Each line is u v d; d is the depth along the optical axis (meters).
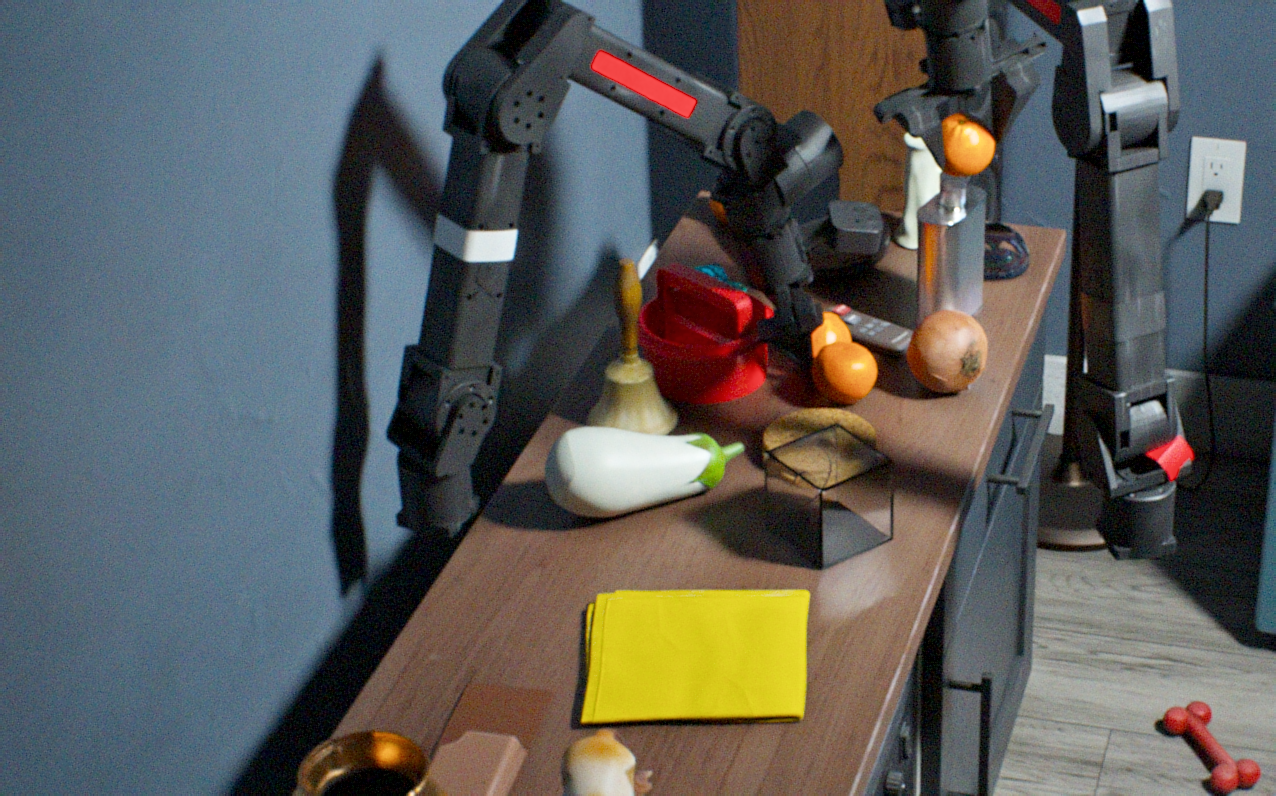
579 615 2.008
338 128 2.039
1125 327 2.011
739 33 2.702
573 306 2.694
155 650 1.827
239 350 1.909
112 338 1.709
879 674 1.946
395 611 2.290
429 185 2.249
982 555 2.408
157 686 1.836
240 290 1.898
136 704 1.806
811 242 2.264
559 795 1.813
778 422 2.237
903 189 2.723
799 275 2.271
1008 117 2.253
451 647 1.968
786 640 1.966
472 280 2.025
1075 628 3.083
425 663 1.949
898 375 2.349
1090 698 2.961
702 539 2.106
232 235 1.873
